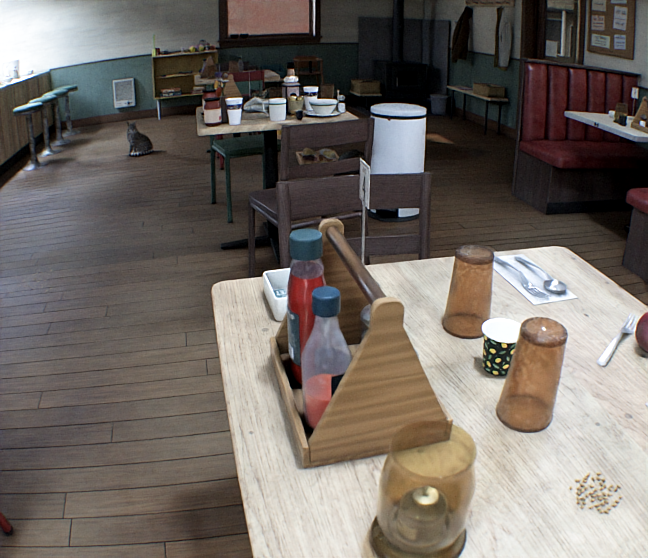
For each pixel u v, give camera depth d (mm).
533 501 528
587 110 3746
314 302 564
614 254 3006
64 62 6640
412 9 7569
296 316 659
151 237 3198
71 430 1659
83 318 2329
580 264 1072
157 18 6748
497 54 5645
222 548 1285
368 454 599
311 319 657
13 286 2610
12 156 5189
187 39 7003
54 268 2812
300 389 703
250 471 579
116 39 6719
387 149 3261
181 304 2460
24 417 1692
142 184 4234
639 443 592
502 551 472
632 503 506
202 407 1814
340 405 556
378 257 2927
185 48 6883
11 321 2283
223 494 1462
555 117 3661
